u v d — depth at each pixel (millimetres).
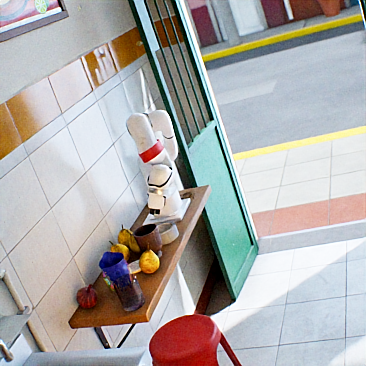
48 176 1946
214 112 3149
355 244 3188
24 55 1950
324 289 2898
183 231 2234
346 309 2681
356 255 3081
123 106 2621
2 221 1669
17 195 1763
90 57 2401
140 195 2610
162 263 2044
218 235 3000
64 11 2233
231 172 3249
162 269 2002
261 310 2922
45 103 2011
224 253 3038
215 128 3158
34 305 1730
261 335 2729
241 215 3328
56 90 2097
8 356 1255
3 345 1249
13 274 1667
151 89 2979
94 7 2540
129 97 2700
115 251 2112
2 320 1554
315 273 3064
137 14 2530
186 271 2950
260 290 3097
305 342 2568
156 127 2185
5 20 1856
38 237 1824
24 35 1970
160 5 2969
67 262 1952
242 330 2818
